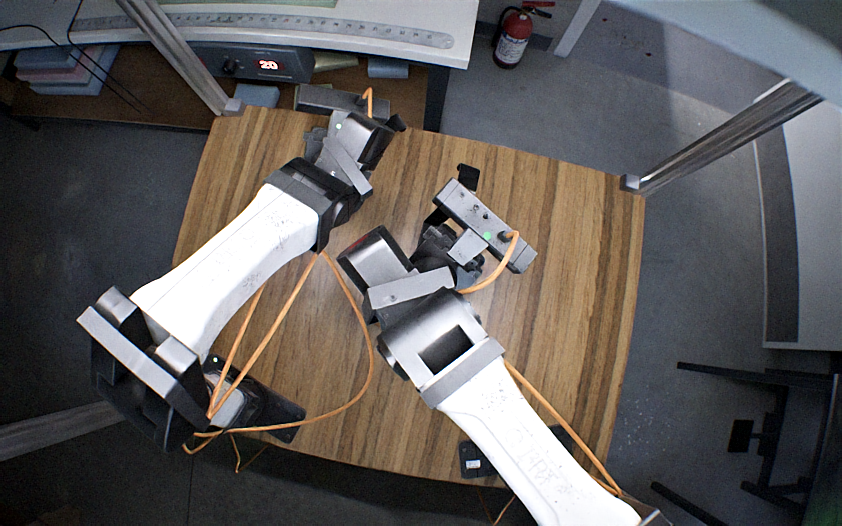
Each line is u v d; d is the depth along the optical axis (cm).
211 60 77.6
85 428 43.8
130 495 135.7
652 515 21.4
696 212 156.8
